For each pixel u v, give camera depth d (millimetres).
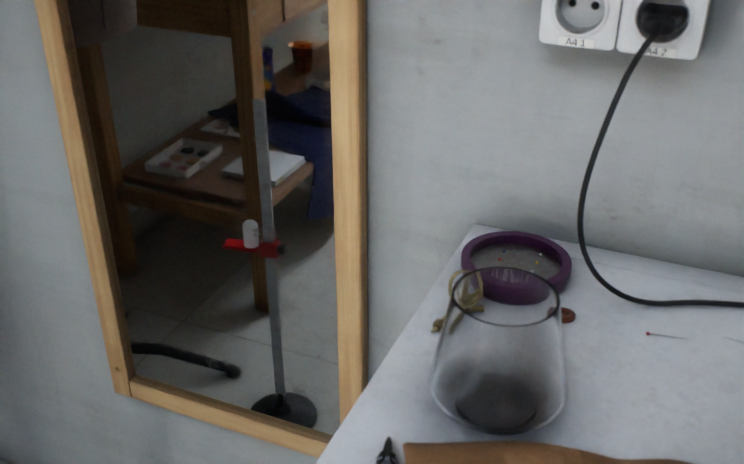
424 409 611
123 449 1312
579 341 681
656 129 736
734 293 741
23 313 1250
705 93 705
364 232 907
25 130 1062
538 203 816
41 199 1112
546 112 769
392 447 565
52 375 1296
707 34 682
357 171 859
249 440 1173
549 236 829
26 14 970
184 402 1157
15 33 991
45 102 1025
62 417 1340
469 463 527
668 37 665
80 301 1181
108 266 1094
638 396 622
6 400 1385
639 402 617
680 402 616
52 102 1020
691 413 606
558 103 761
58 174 1076
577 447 577
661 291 744
